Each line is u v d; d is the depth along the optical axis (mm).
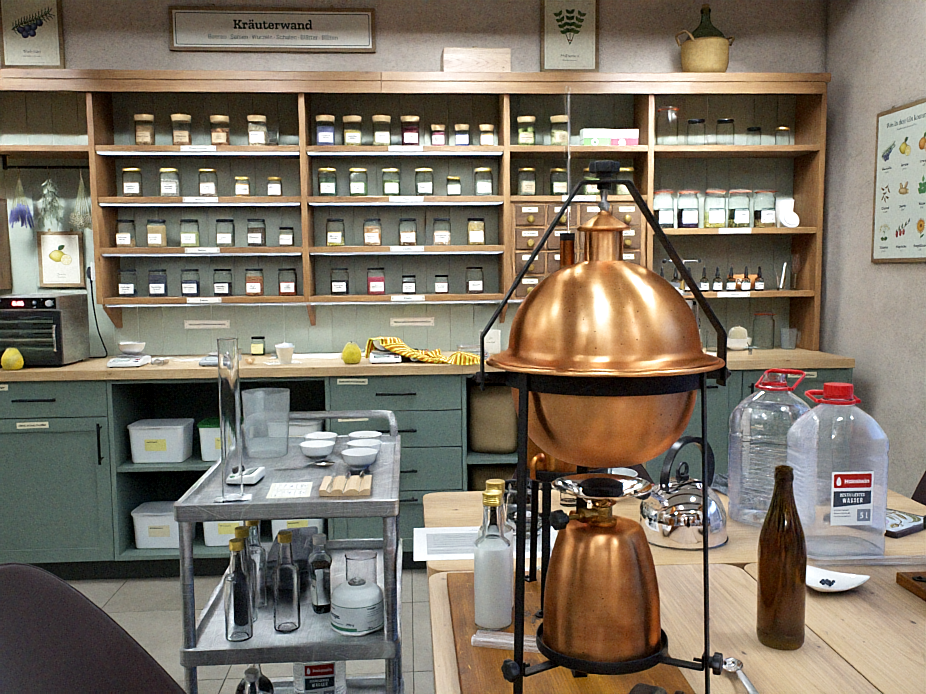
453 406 3716
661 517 1736
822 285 4329
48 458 3640
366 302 3978
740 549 1719
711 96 4241
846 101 4074
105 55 4066
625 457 921
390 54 4144
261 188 4152
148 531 3770
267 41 4090
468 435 4132
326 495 1795
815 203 4074
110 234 4015
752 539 1781
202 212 4146
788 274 4348
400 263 4226
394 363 3745
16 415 3608
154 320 4181
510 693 1104
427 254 4230
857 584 1482
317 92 3837
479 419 3858
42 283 4116
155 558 3699
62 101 4061
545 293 934
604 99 4211
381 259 4219
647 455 930
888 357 3748
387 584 1699
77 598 1488
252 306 4202
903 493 3652
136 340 4184
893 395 3714
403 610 3384
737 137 4268
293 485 1884
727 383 3787
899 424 3672
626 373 855
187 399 4222
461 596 1430
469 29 4155
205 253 3907
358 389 3684
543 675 1151
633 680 1136
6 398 3599
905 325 3617
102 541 3679
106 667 1487
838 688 1154
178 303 3921
